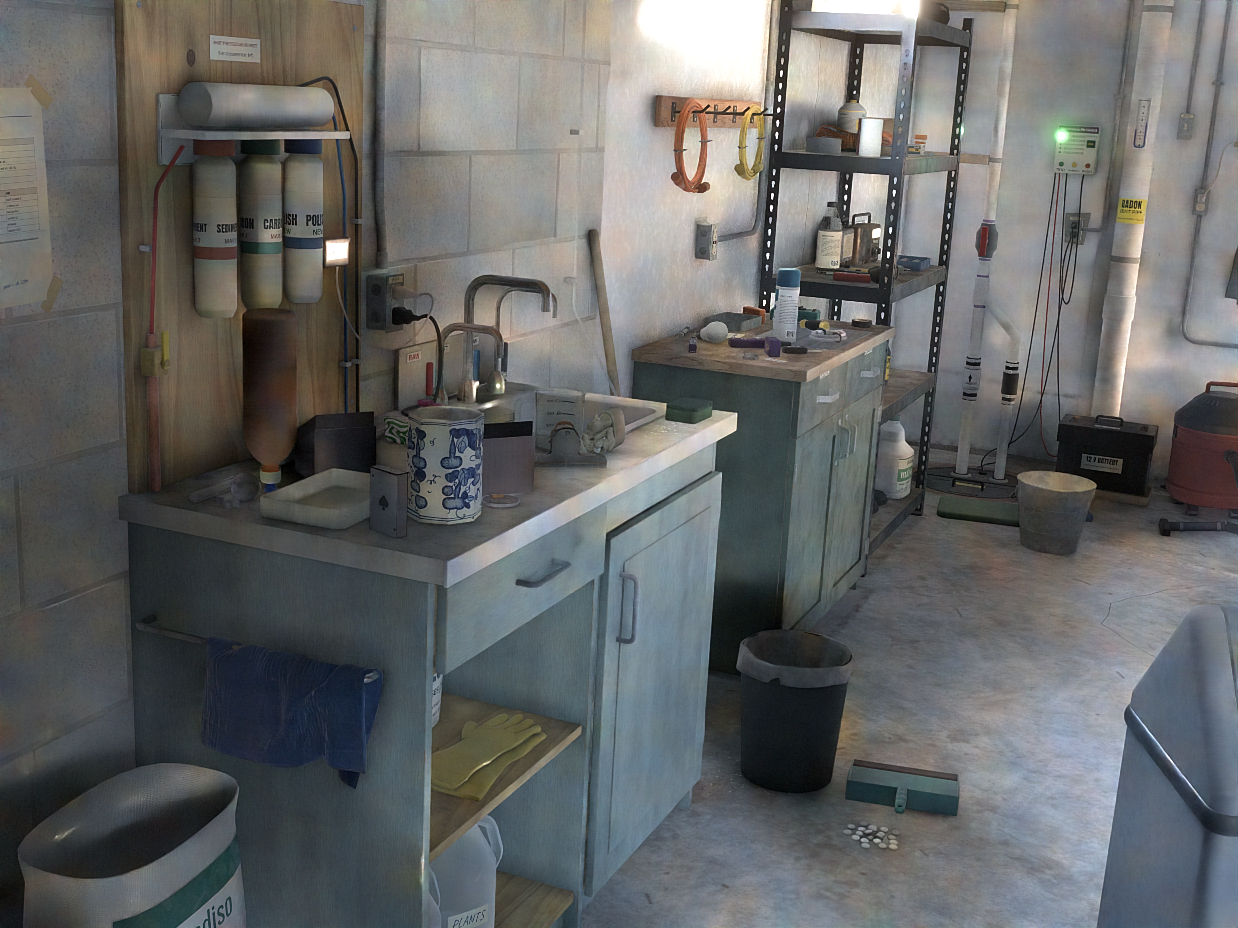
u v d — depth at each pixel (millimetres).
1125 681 4011
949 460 6492
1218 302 6063
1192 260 6055
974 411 6574
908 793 3200
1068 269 6289
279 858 2171
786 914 2764
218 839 1901
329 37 2424
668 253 3987
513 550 2101
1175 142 6018
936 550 5136
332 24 2426
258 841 2182
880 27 4421
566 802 2602
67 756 2131
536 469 2424
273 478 2191
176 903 1815
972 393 6129
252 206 2220
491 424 2227
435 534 2042
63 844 1884
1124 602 4677
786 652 3393
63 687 2103
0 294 1887
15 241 1899
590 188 3495
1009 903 2841
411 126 2735
